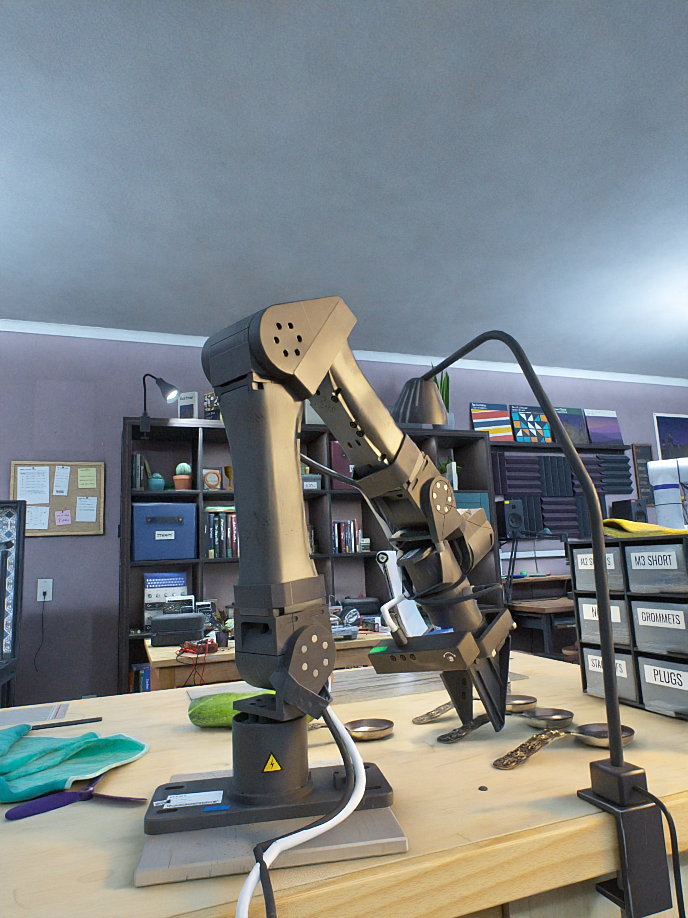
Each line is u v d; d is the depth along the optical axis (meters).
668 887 0.447
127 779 0.576
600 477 4.568
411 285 3.085
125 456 3.006
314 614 0.507
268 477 0.496
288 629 0.483
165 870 0.382
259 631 0.500
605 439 4.636
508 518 3.976
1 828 0.478
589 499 0.499
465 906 0.398
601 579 0.487
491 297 3.273
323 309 0.547
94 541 3.284
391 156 2.086
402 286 3.091
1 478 3.176
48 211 2.313
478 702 0.813
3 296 3.001
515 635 4.117
